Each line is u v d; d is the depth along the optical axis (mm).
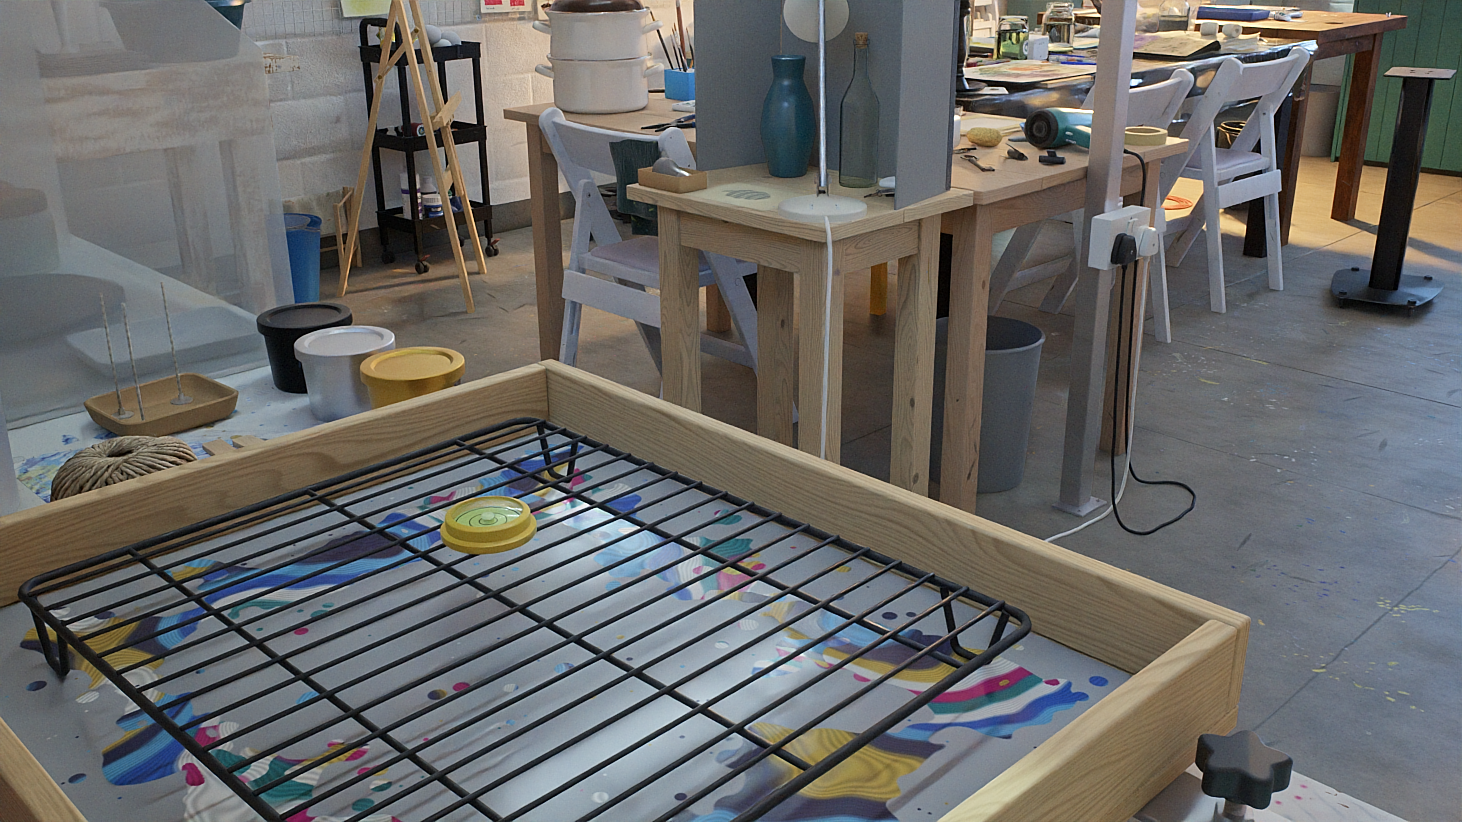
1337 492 2977
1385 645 2373
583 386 807
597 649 534
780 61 2488
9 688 568
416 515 646
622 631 609
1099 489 3001
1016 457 2981
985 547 613
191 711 551
